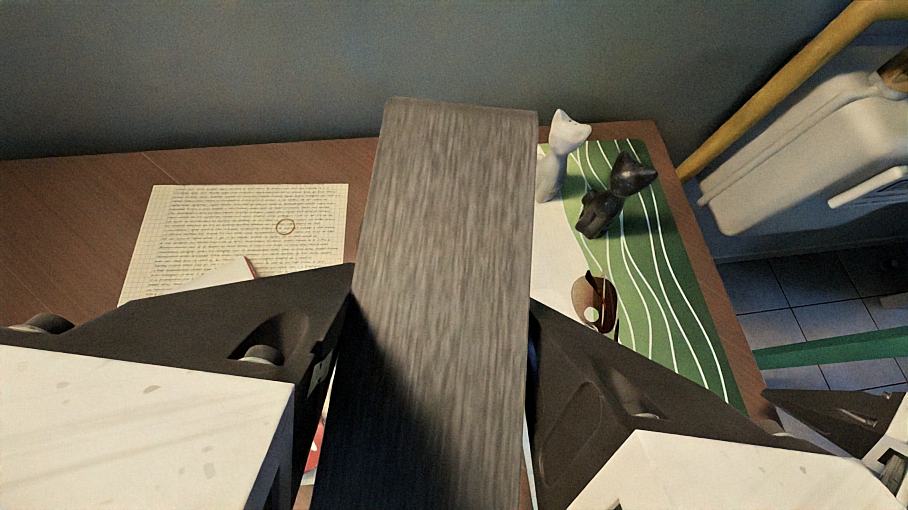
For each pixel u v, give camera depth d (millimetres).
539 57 407
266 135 458
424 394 82
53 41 320
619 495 55
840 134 390
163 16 313
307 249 392
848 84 389
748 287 1365
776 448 59
